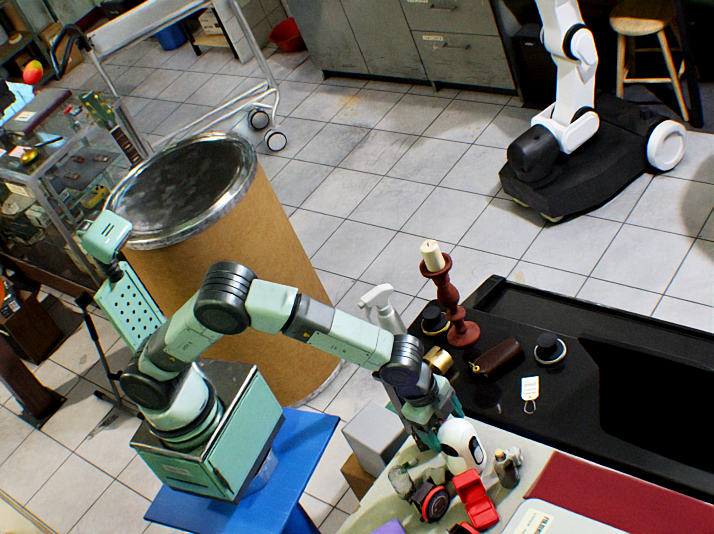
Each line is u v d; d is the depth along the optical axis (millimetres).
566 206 3627
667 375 1760
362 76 5080
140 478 3510
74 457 3723
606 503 1685
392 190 4265
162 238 2938
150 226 3019
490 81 4412
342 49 4916
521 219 3814
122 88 6179
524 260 3635
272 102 5270
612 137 3708
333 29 4840
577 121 3584
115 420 3800
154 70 6200
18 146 3886
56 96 4068
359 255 4013
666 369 1730
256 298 1595
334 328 1609
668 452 1732
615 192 3730
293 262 3277
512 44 4235
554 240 3656
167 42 6289
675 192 3605
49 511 3548
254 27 5748
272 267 3178
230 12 5579
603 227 3610
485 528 1745
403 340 1659
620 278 3386
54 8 7042
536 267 3584
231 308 1572
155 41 6575
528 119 4296
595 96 3885
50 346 4301
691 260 3322
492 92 4548
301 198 4474
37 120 3963
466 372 2063
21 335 4163
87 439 3775
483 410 1970
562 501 1722
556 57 3587
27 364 4300
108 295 1917
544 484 1764
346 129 4781
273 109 4783
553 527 1646
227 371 2050
